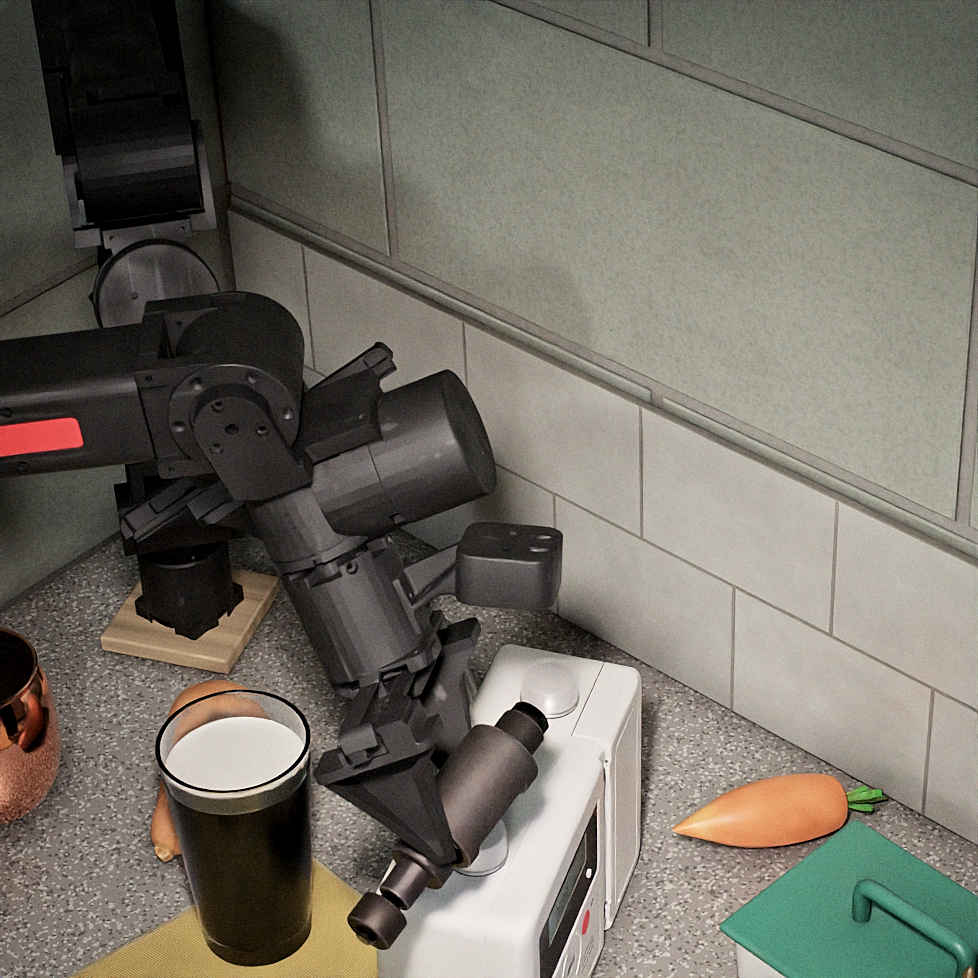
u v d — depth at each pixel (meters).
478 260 1.678
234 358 1.177
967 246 1.386
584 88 1.533
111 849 1.635
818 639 1.613
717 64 1.449
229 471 1.200
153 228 1.340
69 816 1.660
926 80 1.352
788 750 1.678
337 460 1.219
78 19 1.505
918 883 1.426
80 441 1.204
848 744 1.642
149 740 1.713
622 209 1.560
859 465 1.524
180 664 1.765
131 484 1.677
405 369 1.778
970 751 1.565
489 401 1.729
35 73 1.661
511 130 1.595
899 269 1.428
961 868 1.589
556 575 1.244
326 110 1.713
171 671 1.766
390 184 1.708
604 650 1.763
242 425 1.184
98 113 1.363
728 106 1.458
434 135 1.649
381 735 1.210
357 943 1.561
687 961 1.540
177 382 1.182
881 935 1.398
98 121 1.359
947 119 1.354
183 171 1.362
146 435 1.201
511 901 1.373
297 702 1.736
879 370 1.475
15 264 1.712
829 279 1.468
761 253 1.496
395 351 1.776
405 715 1.212
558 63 1.538
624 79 1.506
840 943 1.395
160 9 1.580
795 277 1.486
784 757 1.673
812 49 1.396
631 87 1.505
